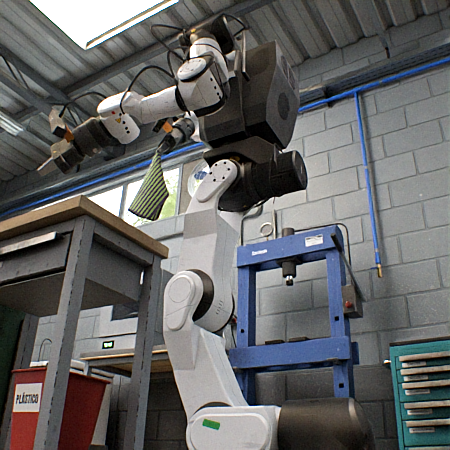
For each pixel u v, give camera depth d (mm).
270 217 3606
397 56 3461
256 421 960
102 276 1383
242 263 3080
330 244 2808
